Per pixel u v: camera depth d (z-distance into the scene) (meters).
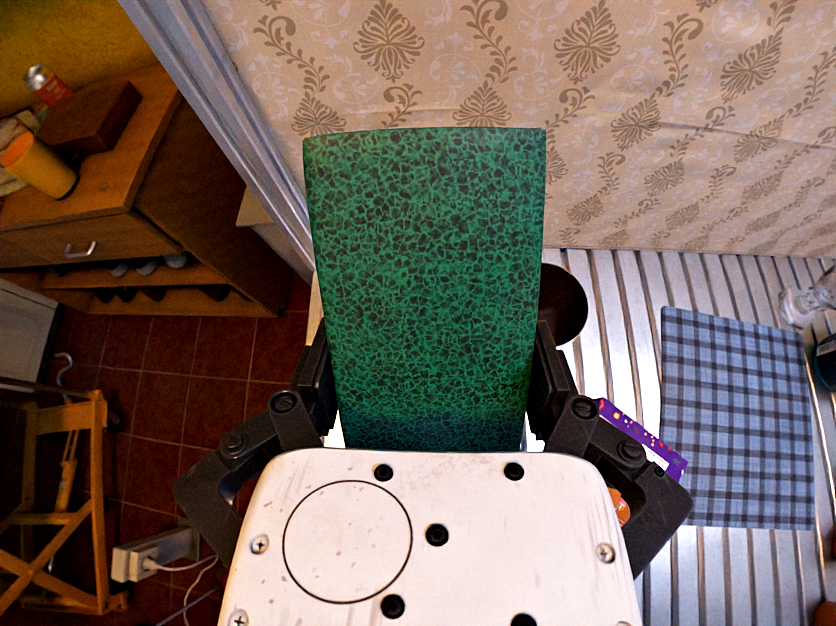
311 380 0.121
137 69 0.657
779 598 0.283
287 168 0.310
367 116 0.258
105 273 0.986
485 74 0.219
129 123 0.573
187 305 1.193
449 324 0.127
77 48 0.577
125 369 1.211
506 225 0.114
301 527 0.076
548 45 0.192
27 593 0.792
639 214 0.365
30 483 0.961
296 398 0.120
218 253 0.810
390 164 0.106
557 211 0.374
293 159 0.303
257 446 0.109
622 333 0.409
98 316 1.300
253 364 1.183
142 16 0.140
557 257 0.447
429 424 0.144
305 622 0.058
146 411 1.148
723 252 0.430
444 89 0.233
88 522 1.014
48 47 0.559
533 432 0.134
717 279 0.421
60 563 0.961
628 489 0.100
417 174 0.107
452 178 0.108
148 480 1.063
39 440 1.129
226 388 1.160
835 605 0.256
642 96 0.219
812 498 0.313
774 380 0.367
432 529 0.074
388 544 0.072
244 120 0.227
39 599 0.750
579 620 0.057
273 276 1.125
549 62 0.205
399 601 0.061
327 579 0.065
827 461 0.326
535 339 0.138
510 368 0.135
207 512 0.091
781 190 0.290
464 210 0.112
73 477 0.990
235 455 0.105
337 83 0.227
